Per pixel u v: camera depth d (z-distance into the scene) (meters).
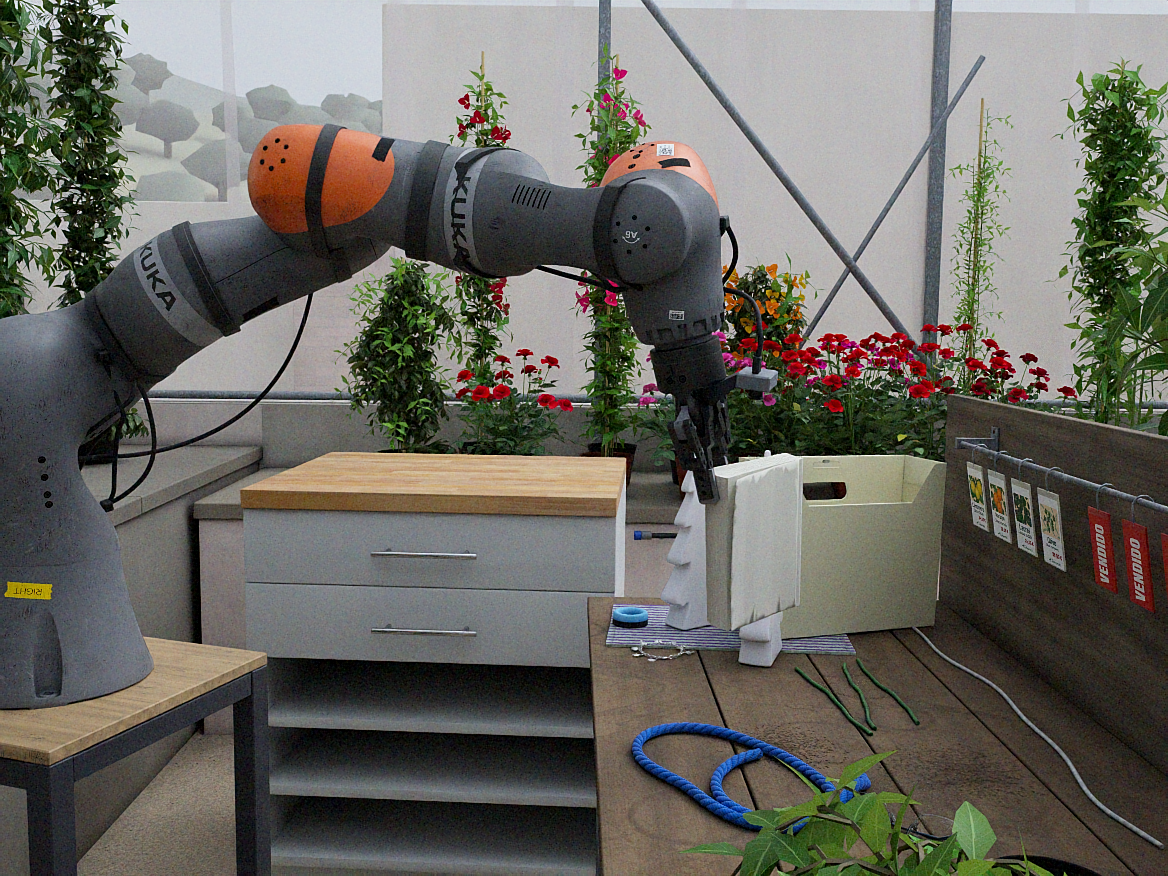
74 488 1.321
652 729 1.313
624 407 4.166
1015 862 0.544
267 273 1.311
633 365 3.593
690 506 1.747
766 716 1.391
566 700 2.504
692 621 1.755
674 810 1.122
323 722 2.377
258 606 2.333
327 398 4.205
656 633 1.735
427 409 3.521
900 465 1.872
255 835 1.509
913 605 1.790
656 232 1.094
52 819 1.174
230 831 2.825
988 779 1.207
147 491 3.072
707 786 1.181
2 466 1.268
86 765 1.217
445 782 2.421
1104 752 1.287
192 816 2.907
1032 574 1.578
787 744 1.300
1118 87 3.727
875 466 1.852
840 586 1.730
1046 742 1.315
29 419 1.265
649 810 1.122
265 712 1.515
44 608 1.308
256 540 2.319
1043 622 1.540
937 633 1.768
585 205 1.111
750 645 1.595
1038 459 1.562
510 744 2.640
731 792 1.167
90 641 1.333
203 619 3.431
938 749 1.290
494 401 4.217
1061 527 1.364
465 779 2.438
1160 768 1.232
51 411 1.280
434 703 2.475
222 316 1.297
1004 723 1.376
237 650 1.521
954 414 1.907
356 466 2.662
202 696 1.394
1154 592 1.249
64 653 1.311
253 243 1.315
